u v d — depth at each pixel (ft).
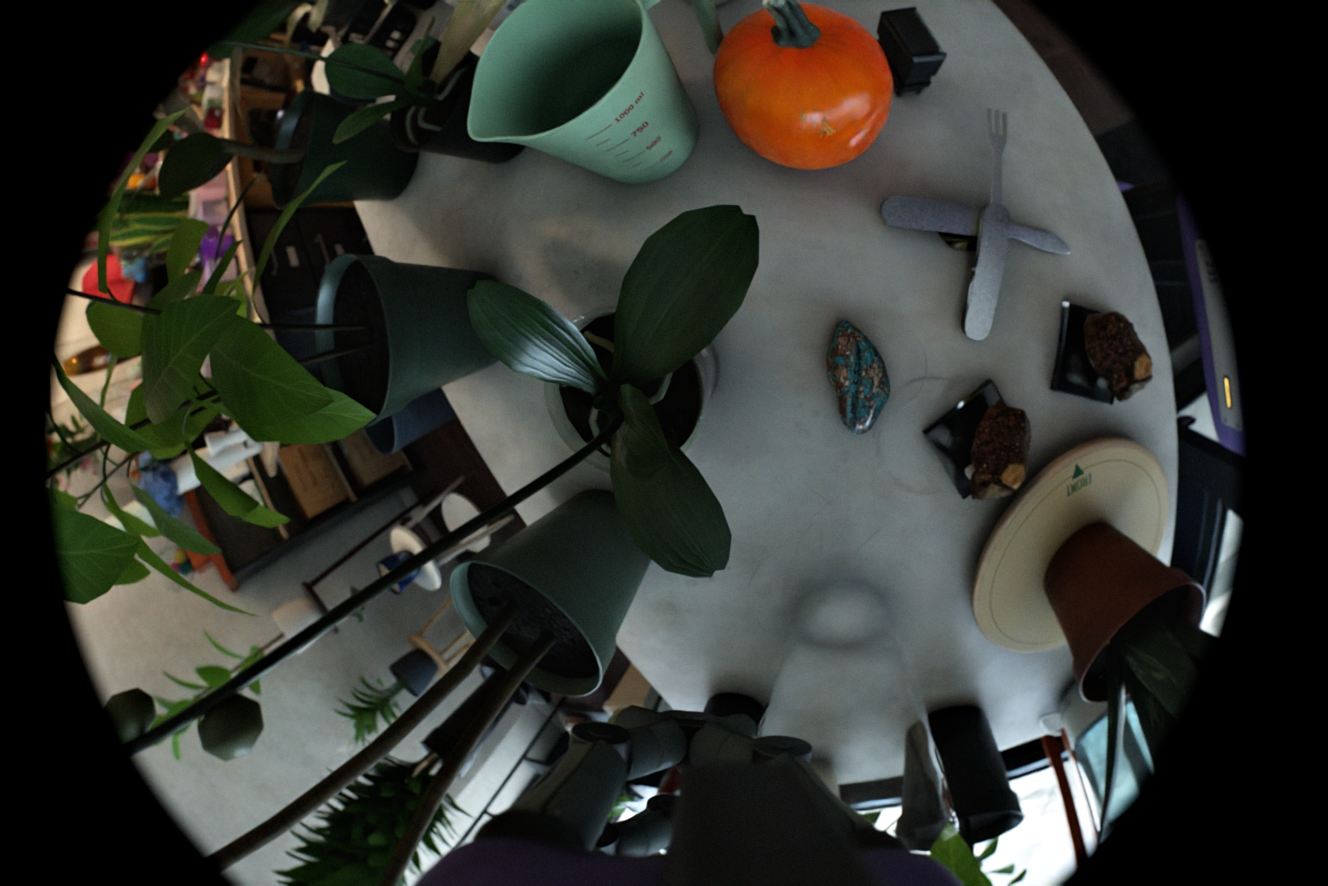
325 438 0.577
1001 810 0.563
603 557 1.024
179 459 2.129
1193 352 1.155
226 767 1.785
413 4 0.721
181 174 0.362
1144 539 0.529
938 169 0.606
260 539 3.569
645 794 3.814
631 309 0.628
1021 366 0.689
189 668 2.034
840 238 0.785
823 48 0.374
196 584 2.563
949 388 0.802
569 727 5.492
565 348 0.628
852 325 0.809
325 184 0.843
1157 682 0.200
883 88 0.402
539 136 0.512
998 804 0.591
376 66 0.504
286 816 0.285
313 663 3.531
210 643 2.429
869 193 0.709
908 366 0.831
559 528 1.051
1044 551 0.722
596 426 0.817
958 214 0.600
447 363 0.991
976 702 1.048
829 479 1.023
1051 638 0.765
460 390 1.435
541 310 0.555
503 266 1.161
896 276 0.764
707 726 0.329
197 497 2.903
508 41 0.471
